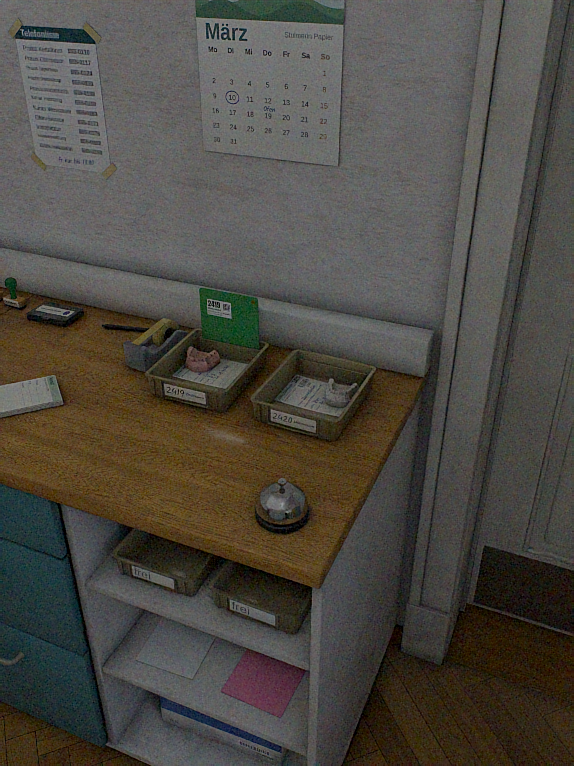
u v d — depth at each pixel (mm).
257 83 1434
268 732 1415
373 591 1559
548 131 1431
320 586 1081
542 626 2085
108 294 1760
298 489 1148
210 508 1181
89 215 1764
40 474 1254
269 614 1295
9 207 1856
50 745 1792
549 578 1991
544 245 1571
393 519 1598
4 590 1500
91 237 1795
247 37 1398
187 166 1591
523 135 1272
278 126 1459
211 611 1348
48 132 1694
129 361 1548
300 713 1449
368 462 1282
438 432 1627
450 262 1455
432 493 1716
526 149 1281
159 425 1377
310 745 1358
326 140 1433
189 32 1444
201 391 1402
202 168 1578
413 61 1303
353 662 1519
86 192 1735
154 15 1456
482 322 1470
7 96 1694
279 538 1124
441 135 1345
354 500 1198
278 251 1601
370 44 1318
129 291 1729
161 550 1473
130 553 1454
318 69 1373
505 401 1788
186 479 1243
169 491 1217
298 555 1094
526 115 1255
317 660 1228
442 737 1809
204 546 1140
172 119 1551
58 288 1818
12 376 1525
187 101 1517
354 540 1276
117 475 1252
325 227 1528
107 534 1448
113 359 1585
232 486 1227
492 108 1272
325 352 1587
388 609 1809
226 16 1395
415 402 1484
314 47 1357
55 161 1726
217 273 1695
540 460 1828
